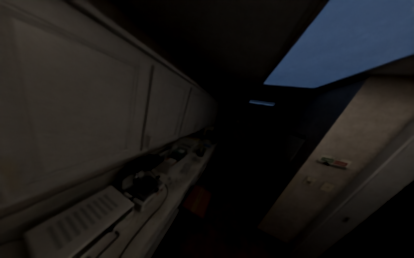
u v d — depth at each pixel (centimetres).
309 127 99.0
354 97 70.2
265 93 162.1
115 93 35.3
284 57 65.0
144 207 58.3
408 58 48.2
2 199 21.7
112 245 44.2
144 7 47.6
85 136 32.5
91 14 24.6
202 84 163.2
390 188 66.5
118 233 44.1
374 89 66.3
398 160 63.3
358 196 73.1
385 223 113.9
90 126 32.6
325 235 84.7
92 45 26.7
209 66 99.6
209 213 127.8
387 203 117.3
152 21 55.3
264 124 280.6
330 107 85.2
